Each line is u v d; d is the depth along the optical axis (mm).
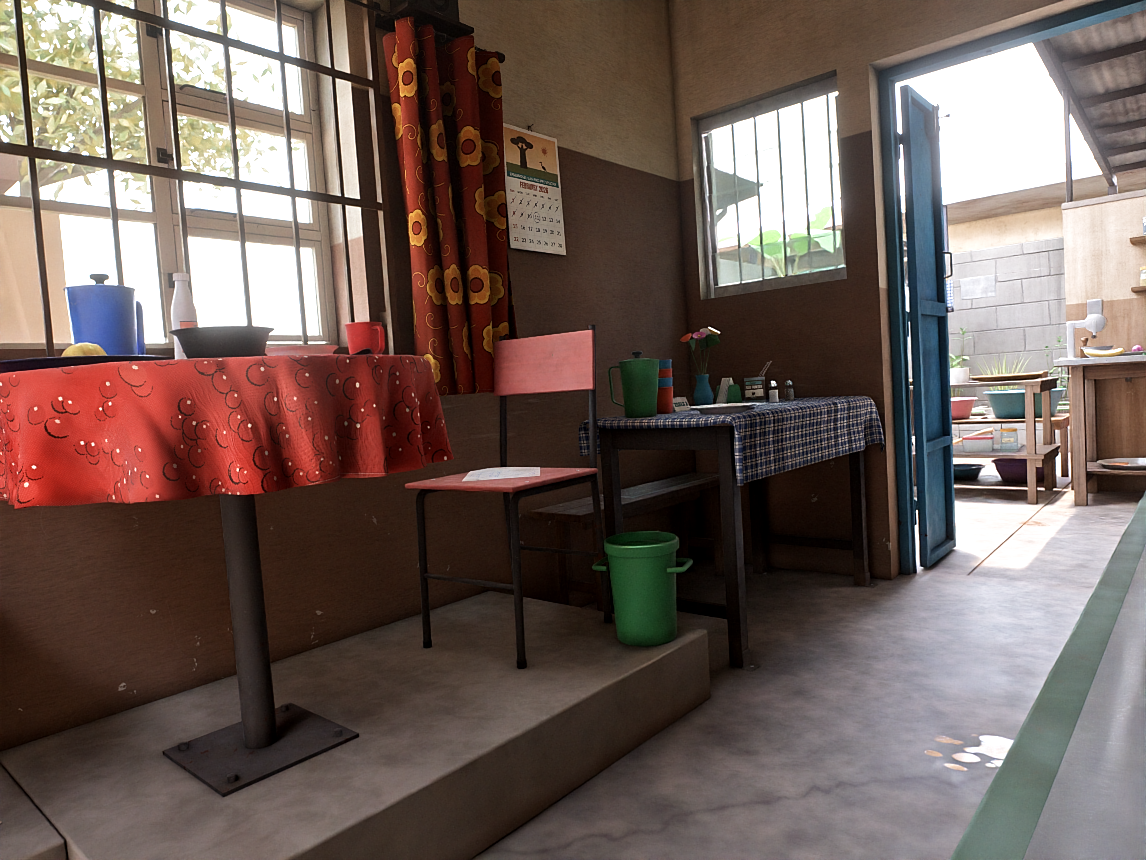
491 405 2647
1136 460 4474
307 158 2323
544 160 2856
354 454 1251
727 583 2264
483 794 1433
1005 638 2347
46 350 1607
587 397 3042
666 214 3486
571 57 2992
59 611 1658
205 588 1900
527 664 1887
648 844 1422
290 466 1169
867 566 3040
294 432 1166
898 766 1638
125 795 1354
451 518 2505
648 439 2421
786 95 3255
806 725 1862
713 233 3569
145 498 1052
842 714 1907
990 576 3035
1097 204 4617
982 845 175
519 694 1702
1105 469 4327
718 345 3513
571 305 2974
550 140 2885
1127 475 4640
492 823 1449
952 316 7736
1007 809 189
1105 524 3809
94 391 1086
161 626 1819
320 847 1175
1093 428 4653
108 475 1110
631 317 3272
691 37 3460
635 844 1425
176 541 1848
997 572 3085
